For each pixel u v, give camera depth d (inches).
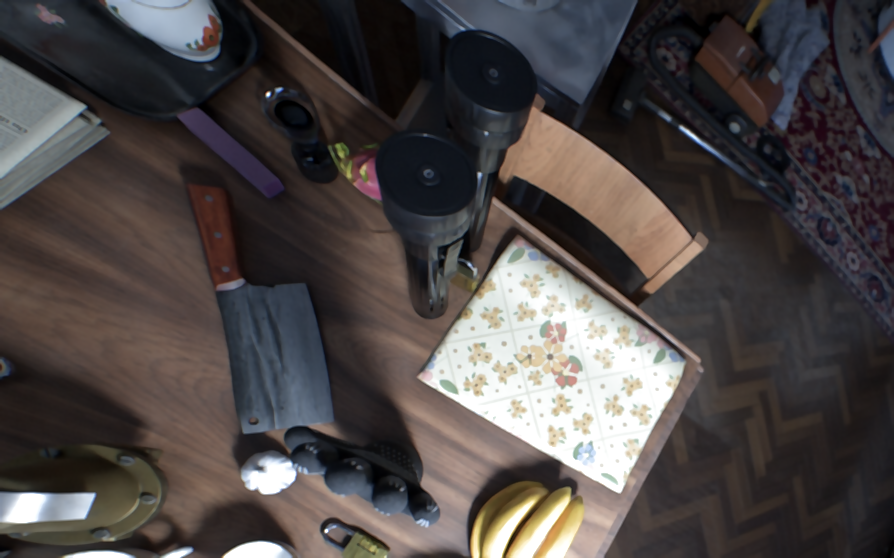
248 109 20.43
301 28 43.99
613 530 31.17
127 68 18.58
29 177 17.05
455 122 14.36
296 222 21.33
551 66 27.86
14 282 17.06
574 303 28.06
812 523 80.15
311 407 21.64
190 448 19.27
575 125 46.11
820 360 81.83
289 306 20.93
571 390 28.74
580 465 28.98
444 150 12.74
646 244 31.49
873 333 90.16
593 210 30.67
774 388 76.07
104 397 18.01
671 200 66.87
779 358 76.79
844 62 89.34
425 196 12.51
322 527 21.93
